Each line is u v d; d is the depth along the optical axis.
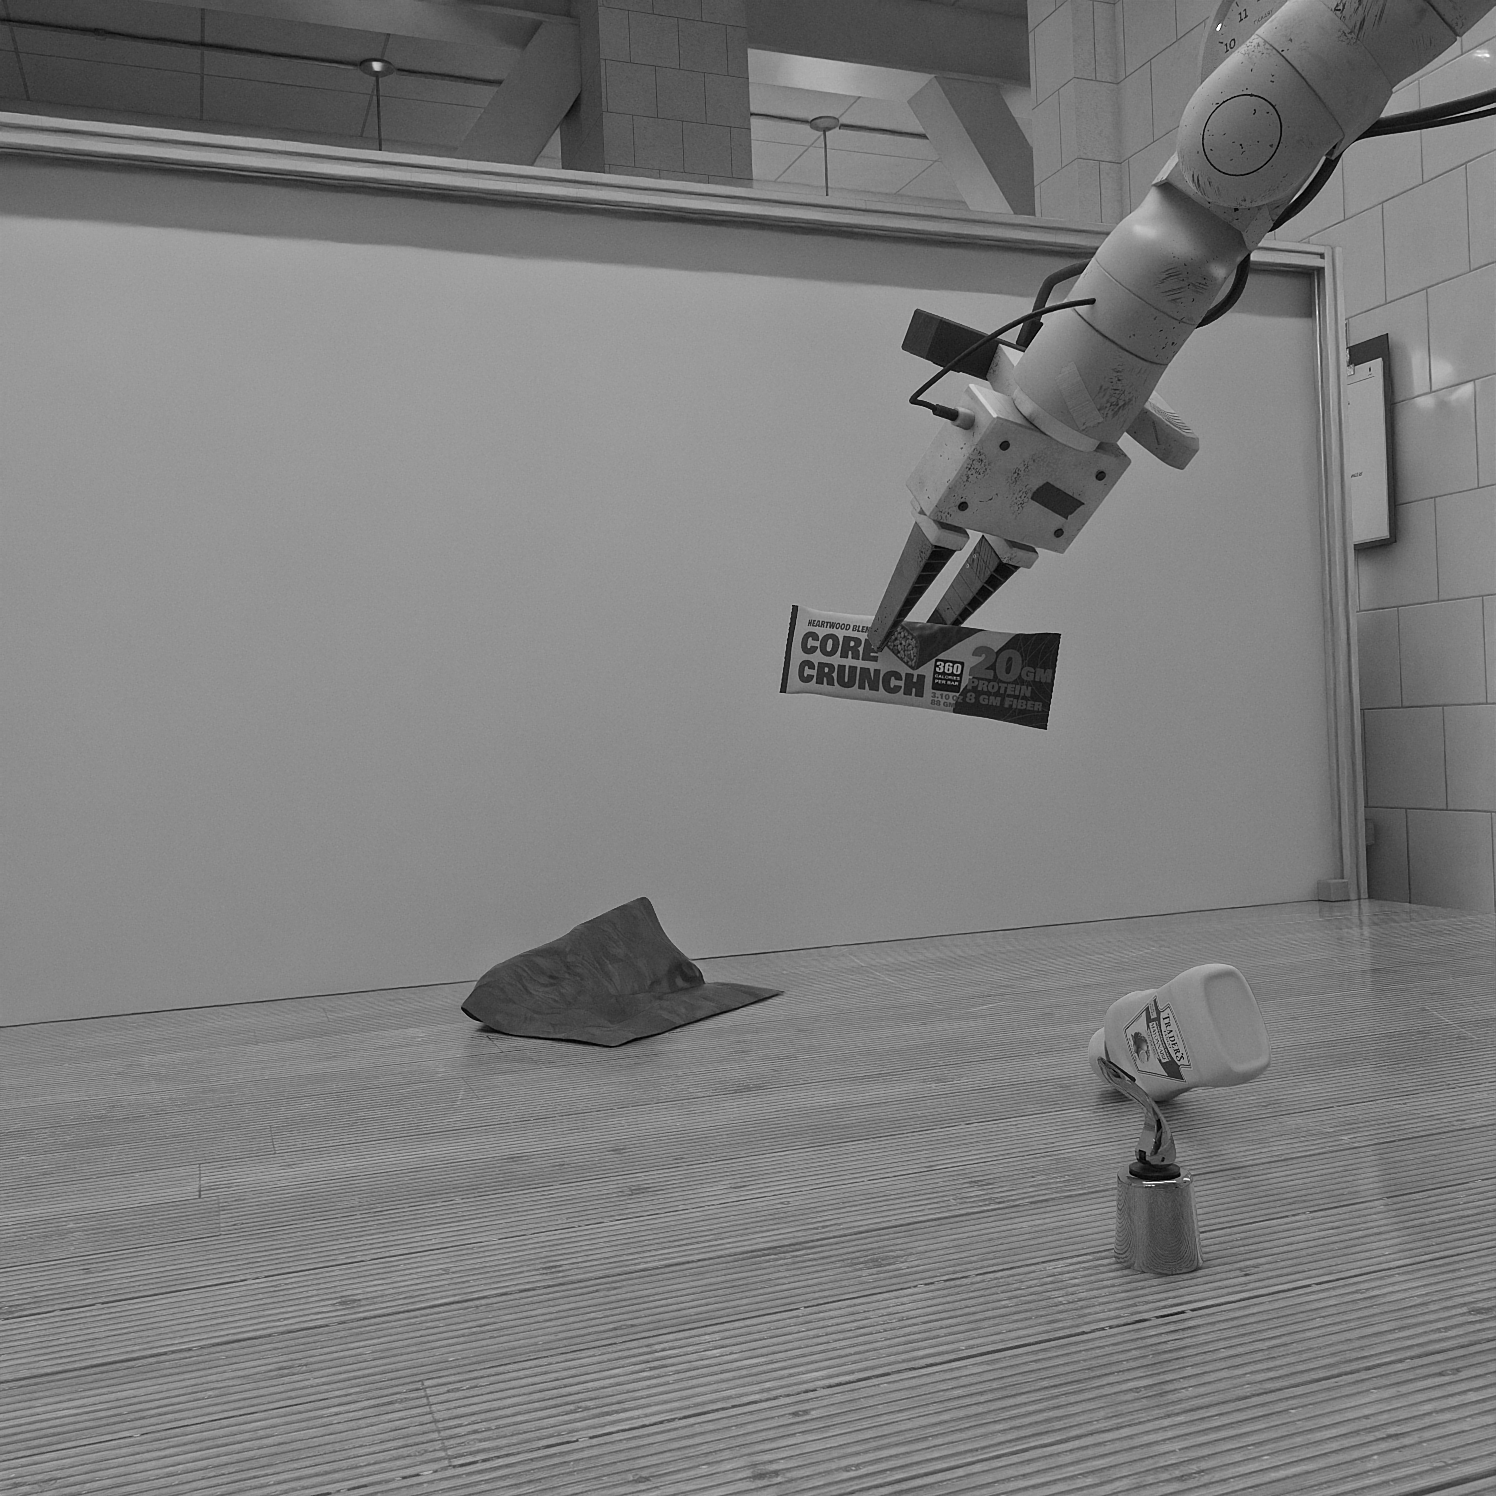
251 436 1.477
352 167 1.486
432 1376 0.575
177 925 1.447
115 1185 0.854
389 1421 0.538
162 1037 1.305
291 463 1.490
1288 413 1.934
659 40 4.336
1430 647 2.166
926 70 4.894
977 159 4.998
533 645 1.575
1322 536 1.945
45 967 1.405
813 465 1.693
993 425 0.821
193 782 1.453
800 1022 1.253
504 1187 0.818
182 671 1.451
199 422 1.460
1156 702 1.855
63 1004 1.410
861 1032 1.201
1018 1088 0.994
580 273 1.599
